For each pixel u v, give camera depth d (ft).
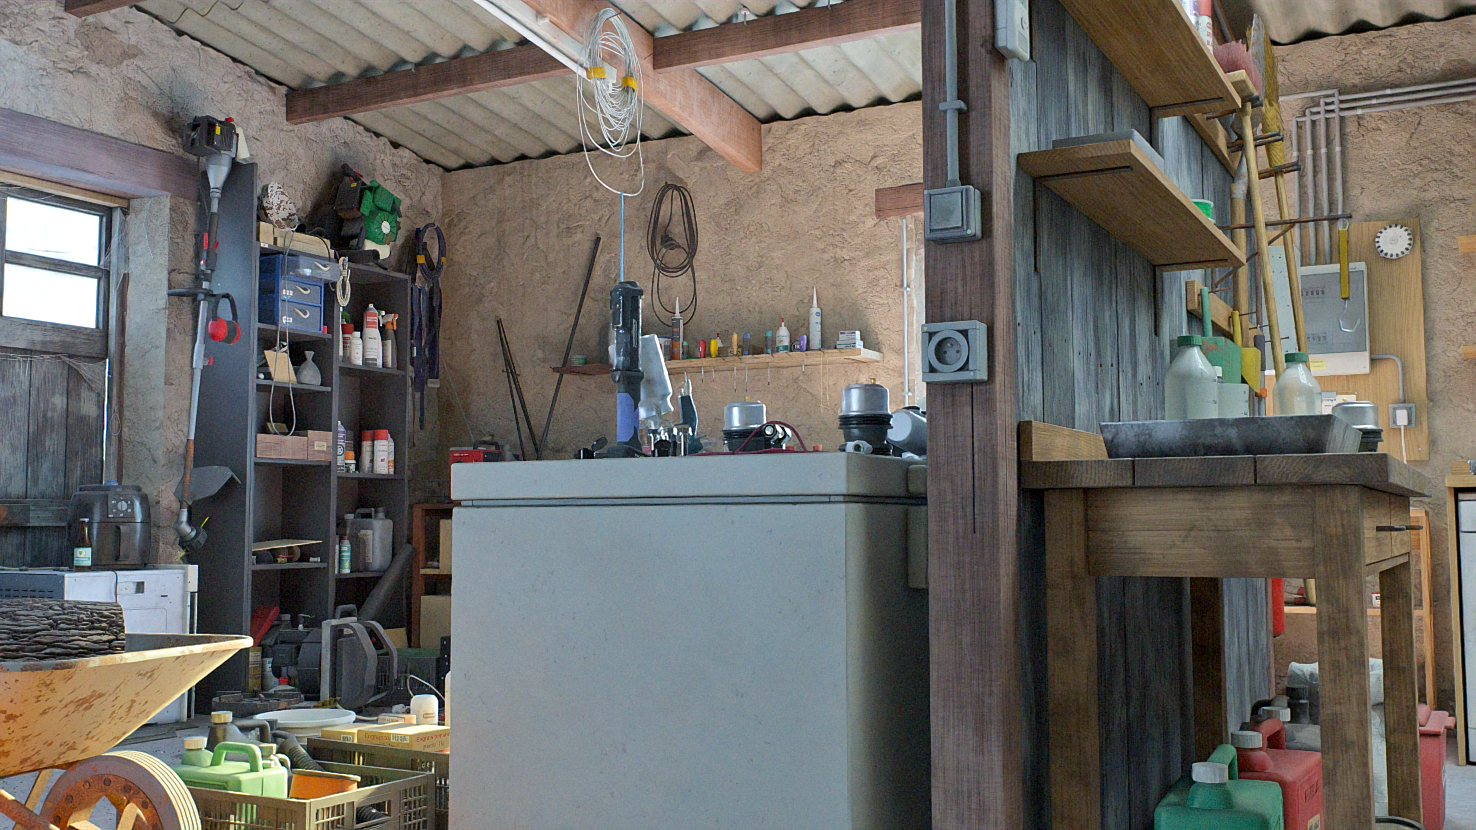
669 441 7.639
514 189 23.477
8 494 18.154
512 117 21.795
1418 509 16.198
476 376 23.569
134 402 19.269
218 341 18.477
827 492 6.633
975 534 6.617
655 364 8.884
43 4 17.637
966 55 6.804
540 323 23.020
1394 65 17.223
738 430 8.509
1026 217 7.214
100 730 8.865
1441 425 16.720
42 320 18.710
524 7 16.333
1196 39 8.544
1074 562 6.915
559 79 20.607
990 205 6.694
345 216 21.319
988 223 6.692
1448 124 16.883
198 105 19.740
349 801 10.123
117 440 19.320
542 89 20.622
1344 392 17.139
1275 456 6.356
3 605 8.474
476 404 23.548
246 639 9.291
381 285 21.925
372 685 18.092
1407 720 9.411
